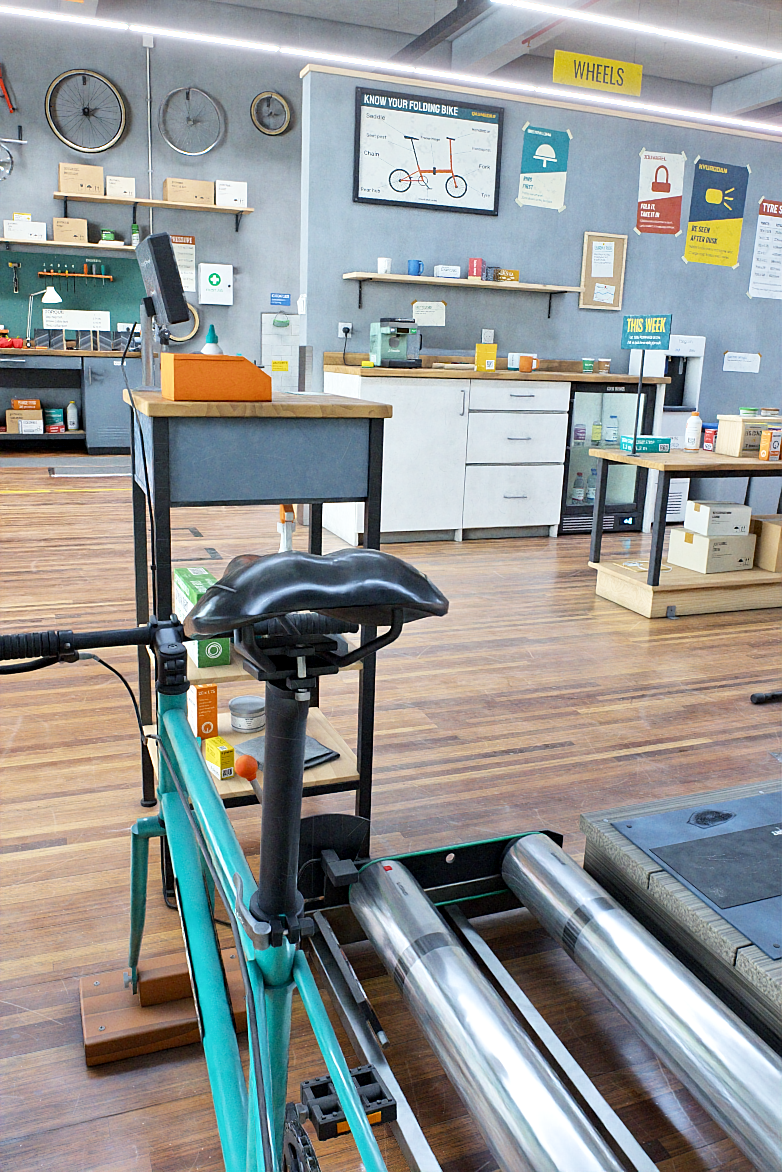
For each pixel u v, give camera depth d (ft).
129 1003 4.390
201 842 2.765
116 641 3.777
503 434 15.824
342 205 15.817
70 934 5.090
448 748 7.683
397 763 7.370
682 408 17.852
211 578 5.652
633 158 17.583
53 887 5.523
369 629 5.535
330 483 5.243
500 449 15.873
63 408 27.215
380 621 1.885
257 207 28.330
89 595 11.874
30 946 4.974
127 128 26.485
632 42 28.662
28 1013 4.474
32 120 25.567
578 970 4.947
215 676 5.281
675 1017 3.841
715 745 7.924
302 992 2.166
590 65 19.950
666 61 30.361
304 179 15.726
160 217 27.397
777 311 19.685
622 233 17.889
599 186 17.470
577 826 6.477
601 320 18.189
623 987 4.117
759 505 19.170
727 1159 3.781
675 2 25.255
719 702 8.930
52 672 9.090
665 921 4.810
